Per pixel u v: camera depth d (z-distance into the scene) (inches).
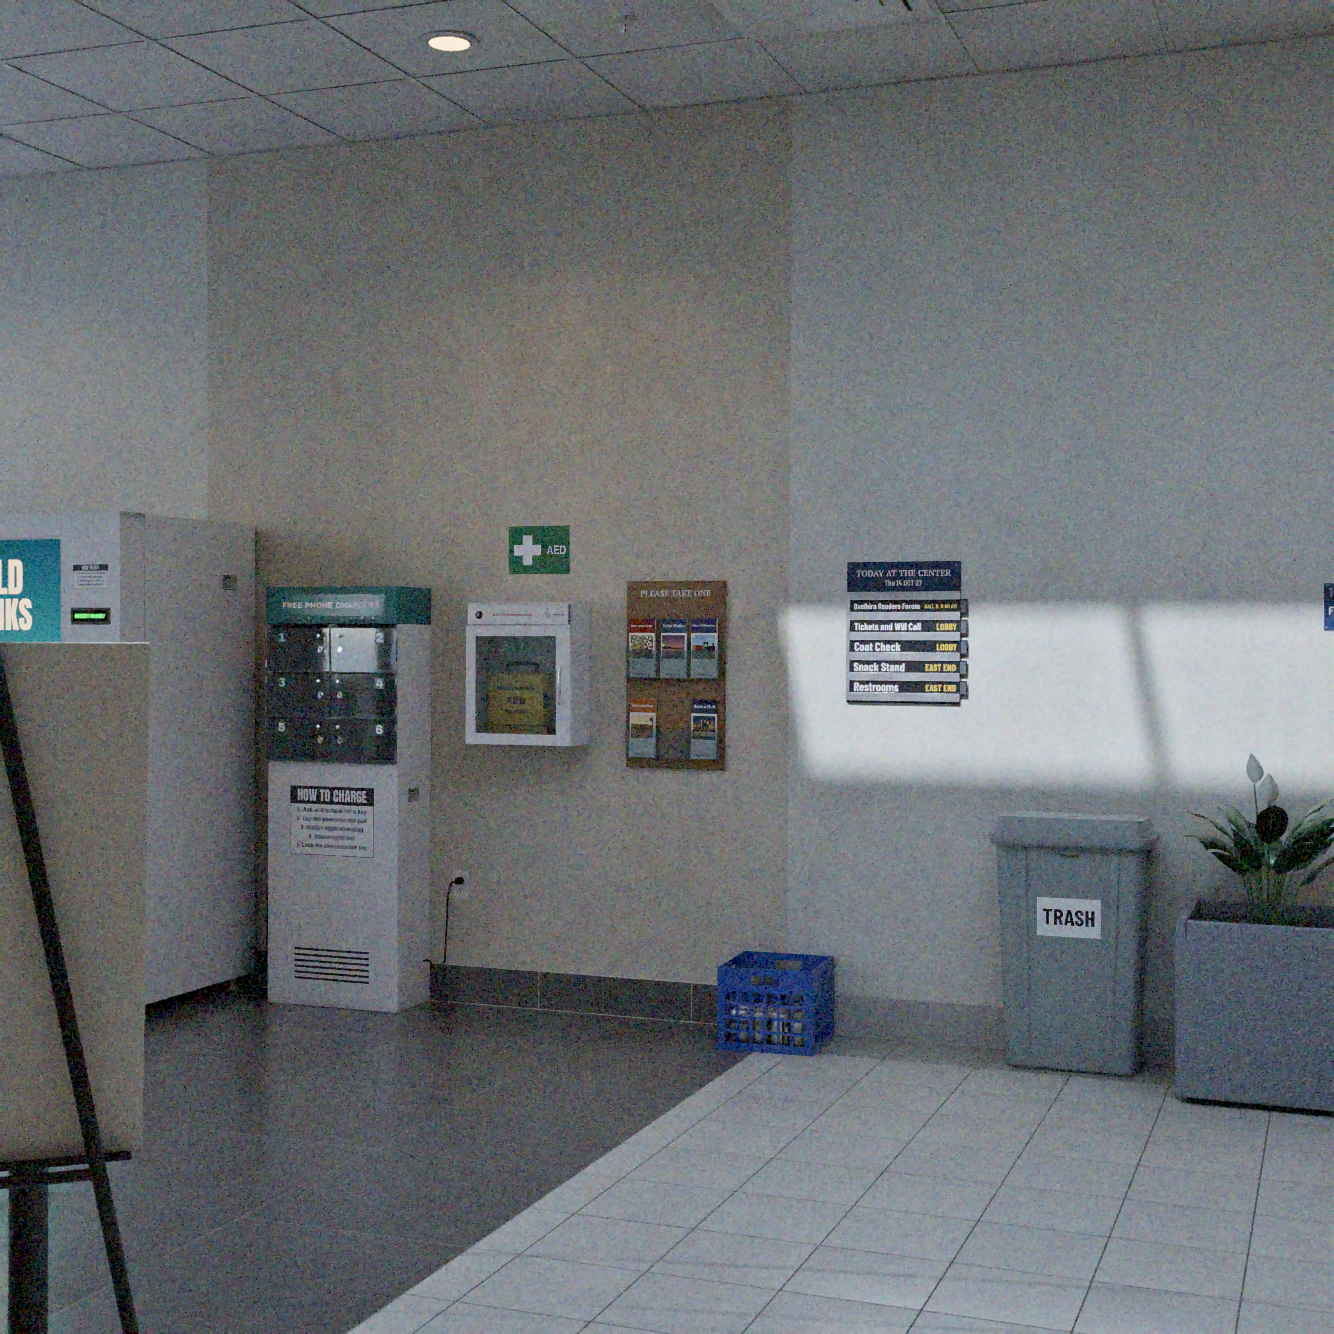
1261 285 225.58
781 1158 186.98
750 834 250.51
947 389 239.80
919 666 241.00
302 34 223.54
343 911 262.12
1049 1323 142.21
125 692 75.58
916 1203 172.28
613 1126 199.05
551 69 236.32
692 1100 210.48
